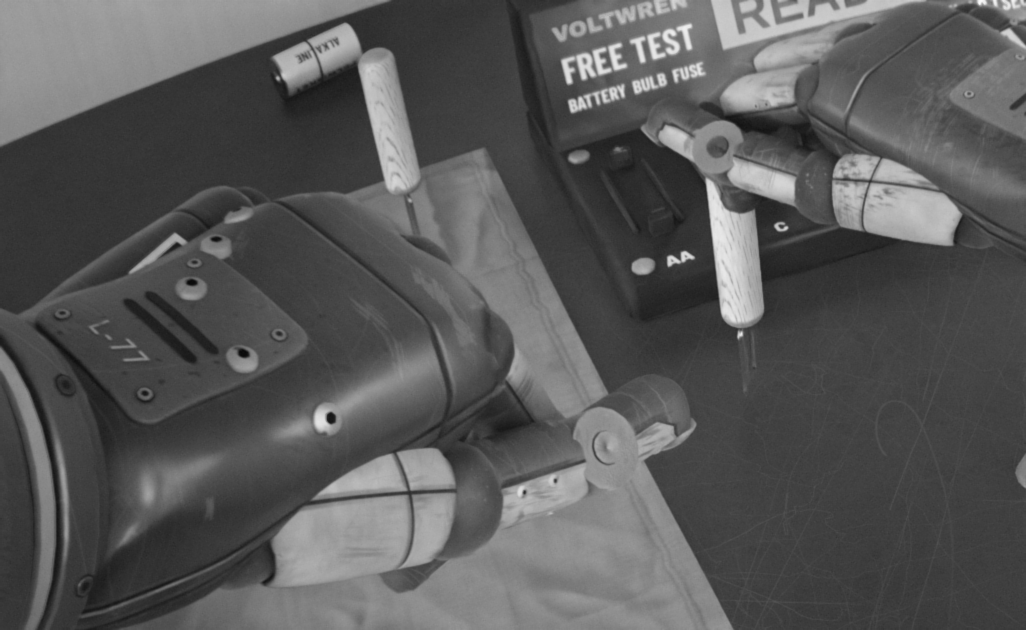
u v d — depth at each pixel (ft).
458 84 2.552
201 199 0.911
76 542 0.678
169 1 2.582
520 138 2.418
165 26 2.614
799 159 1.468
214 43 2.692
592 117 2.250
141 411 0.726
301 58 2.521
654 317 2.086
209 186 2.398
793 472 1.892
